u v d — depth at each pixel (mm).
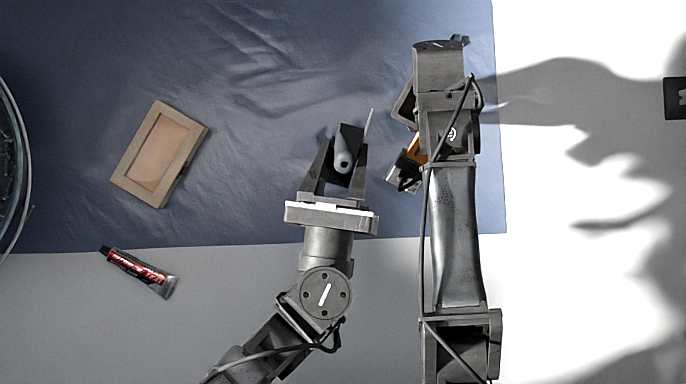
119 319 1787
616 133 1787
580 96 1787
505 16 1787
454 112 1463
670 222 1787
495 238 1787
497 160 1787
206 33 1787
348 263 1477
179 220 1787
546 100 1787
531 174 1787
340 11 1787
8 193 1780
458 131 1471
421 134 1532
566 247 1787
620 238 1787
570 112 1787
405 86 1645
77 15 1787
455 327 1445
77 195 1787
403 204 1787
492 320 1396
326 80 1787
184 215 1787
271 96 1787
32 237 1787
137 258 1776
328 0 1787
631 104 1787
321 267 1395
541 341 1787
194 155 1787
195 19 1787
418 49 1530
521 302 1787
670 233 1787
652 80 1787
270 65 1787
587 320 1787
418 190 1787
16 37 1787
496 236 1787
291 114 1787
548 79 1787
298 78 1787
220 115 1787
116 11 1787
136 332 1787
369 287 1787
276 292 1787
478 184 1787
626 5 1787
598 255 1787
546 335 1787
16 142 1550
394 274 1787
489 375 1452
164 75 1787
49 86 1787
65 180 1787
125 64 1787
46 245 1787
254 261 1787
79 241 1787
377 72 1787
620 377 1787
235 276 1787
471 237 1434
